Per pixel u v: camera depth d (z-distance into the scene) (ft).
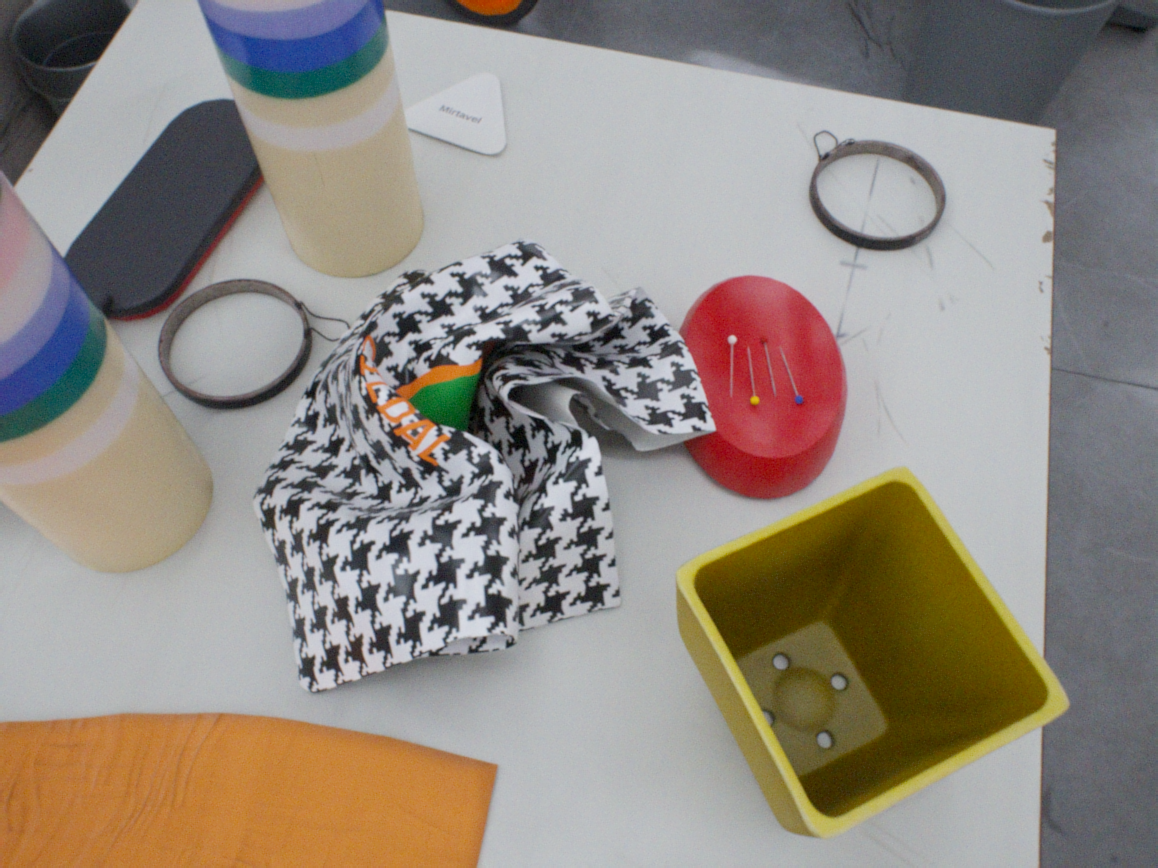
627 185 1.612
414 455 1.168
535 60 1.742
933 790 1.182
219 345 1.454
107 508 1.145
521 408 1.173
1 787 1.151
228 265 1.522
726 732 1.209
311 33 1.129
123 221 1.499
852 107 1.704
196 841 1.133
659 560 1.311
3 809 1.143
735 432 1.311
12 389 0.927
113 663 1.234
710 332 1.392
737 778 1.184
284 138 1.264
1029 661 0.960
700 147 1.654
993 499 1.362
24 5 5.088
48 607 1.265
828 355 1.365
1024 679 0.978
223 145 1.574
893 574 1.137
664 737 1.205
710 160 1.641
